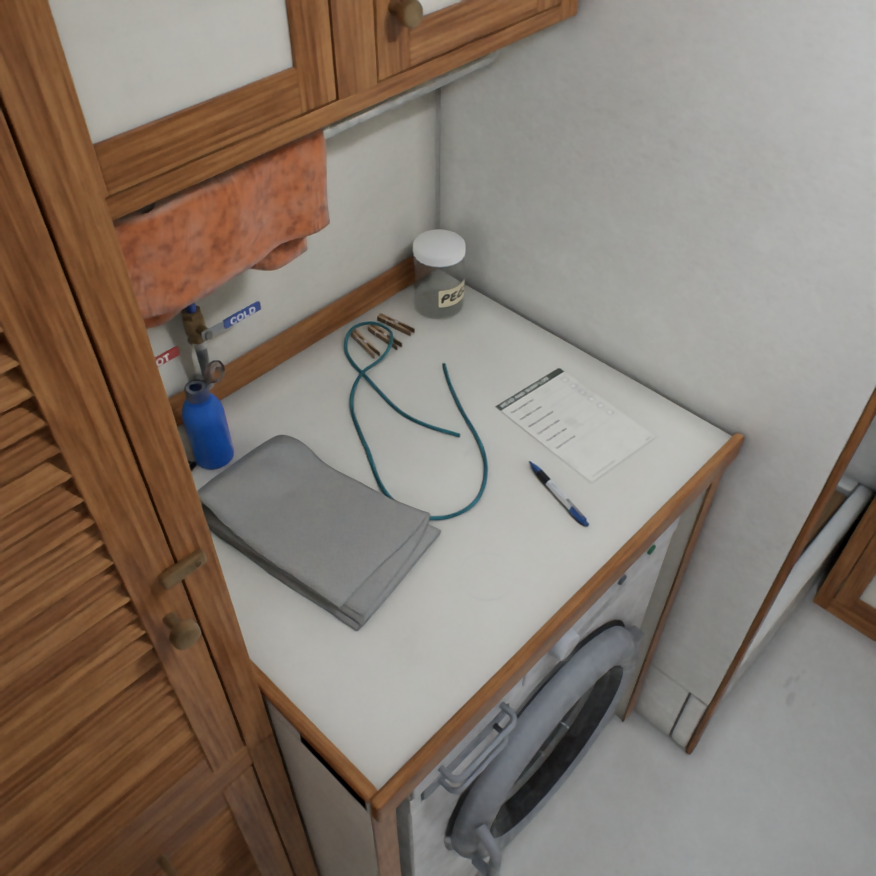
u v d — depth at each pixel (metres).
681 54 0.999
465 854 1.295
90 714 0.740
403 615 1.040
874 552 1.888
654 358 1.288
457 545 1.113
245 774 1.024
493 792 1.200
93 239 0.503
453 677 0.983
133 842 0.910
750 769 1.816
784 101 0.943
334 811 1.038
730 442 1.224
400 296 1.481
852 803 1.768
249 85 0.767
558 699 1.211
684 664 1.666
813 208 0.985
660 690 1.780
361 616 1.026
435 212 1.468
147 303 0.873
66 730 0.729
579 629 1.224
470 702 0.947
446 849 1.330
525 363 1.361
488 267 1.448
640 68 1.046
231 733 0.945
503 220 1.360
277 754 1.062
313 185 0.966
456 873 1.485
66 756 0.757
